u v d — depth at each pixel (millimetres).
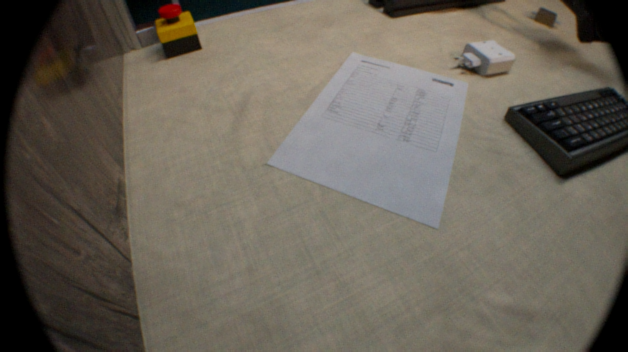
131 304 226
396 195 310
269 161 339
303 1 668
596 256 260
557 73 482
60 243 164
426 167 335
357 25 574
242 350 218
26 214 138
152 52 517
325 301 242
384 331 227
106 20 451
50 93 207
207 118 391
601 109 369
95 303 177
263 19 595
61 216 176
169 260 264
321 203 305
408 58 492
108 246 228
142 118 394
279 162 340
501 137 369
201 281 252
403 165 337
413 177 326
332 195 311
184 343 219
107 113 336
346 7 636
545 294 240
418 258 266
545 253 266
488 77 460
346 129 376
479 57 454
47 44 212
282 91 429
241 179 325
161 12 452
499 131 377
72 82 257
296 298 244
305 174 329
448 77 455
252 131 374
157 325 227
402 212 297
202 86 440
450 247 273
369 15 608
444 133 372
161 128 380
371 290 248
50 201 169
